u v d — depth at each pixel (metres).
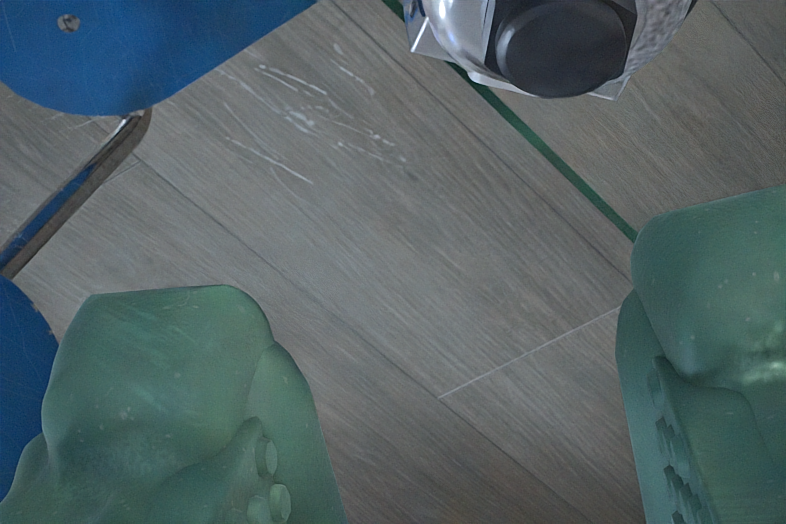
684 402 0.145
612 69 0.326
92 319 0.157
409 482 2.119
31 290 1.892
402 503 2.145
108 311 0.157
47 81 1.092
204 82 1.711
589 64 0.325
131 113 1.146
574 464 2.105
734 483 0.136
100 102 1.101
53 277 1.880
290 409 0.157
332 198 1.815
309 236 1.849
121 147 1.127
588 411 2.042
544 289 1.909
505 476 2.116
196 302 0.156
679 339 0.145
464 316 1.934
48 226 1.068
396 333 1.949
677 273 0.147
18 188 1.795
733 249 0.147
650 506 0.160
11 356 1.001
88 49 1.078
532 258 1.878
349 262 1.876
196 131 1.752
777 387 0.143
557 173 1.800
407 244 1.860
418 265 1.881
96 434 0.152
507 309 1.928
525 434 2.066
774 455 0.137
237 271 1.880
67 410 0.152
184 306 0.155
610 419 2.053
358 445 2.072
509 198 1.821
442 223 1.842
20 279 1.880
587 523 2.181
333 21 1.667
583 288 1.910
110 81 1.092
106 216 1.824
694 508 0.139
